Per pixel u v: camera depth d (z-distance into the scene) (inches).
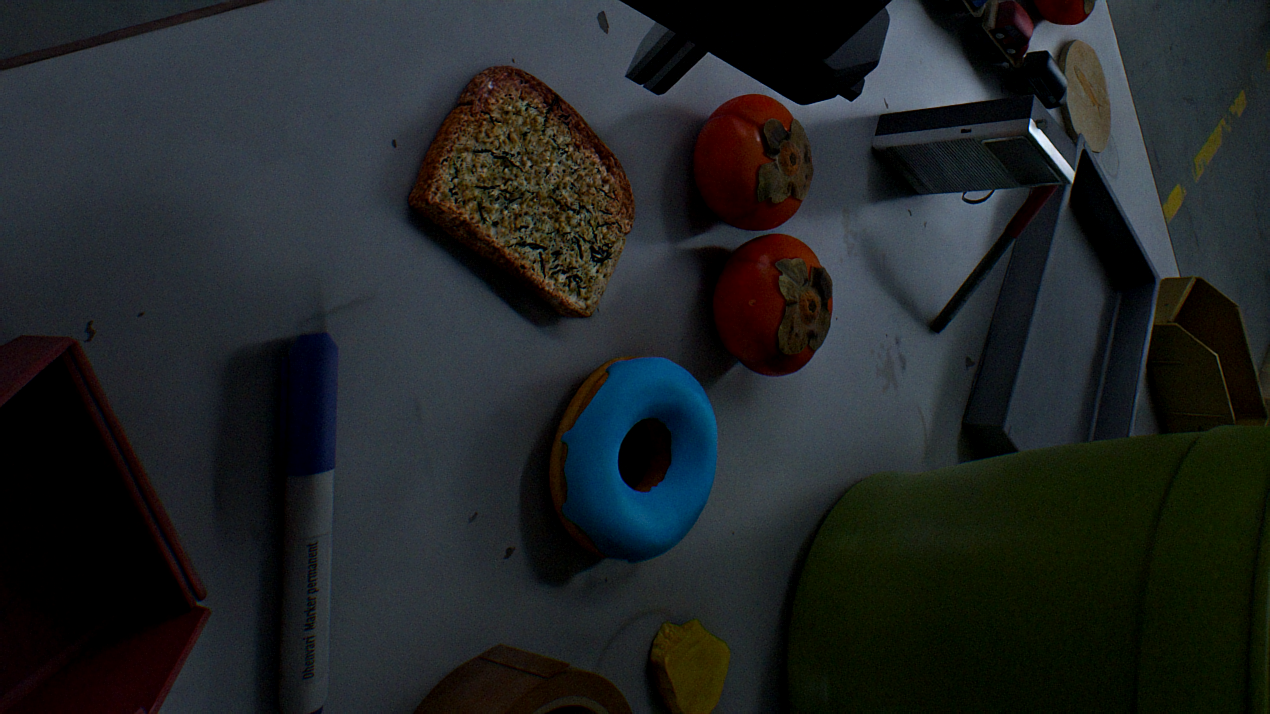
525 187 20.61
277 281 17.09
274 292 17.03
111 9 43.39
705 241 24.90
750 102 24.59
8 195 14.49
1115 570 19.87
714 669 22.17
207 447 15.88
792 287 23.81
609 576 21.15
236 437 16.22
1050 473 23.11
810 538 25.98
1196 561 19.04
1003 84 38.15
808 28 14.13
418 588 18.05
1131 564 19.77
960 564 22.16
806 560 25.21
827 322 24.65
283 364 16.68
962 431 32.13
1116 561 19.99
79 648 14.03
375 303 18.32
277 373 16.85
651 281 23.36
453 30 20.49
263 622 16.07
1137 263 41.93
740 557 24.04
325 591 16.19
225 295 16.44
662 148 24.32
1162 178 133.95
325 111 18.21
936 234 32.89
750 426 25.01
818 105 29.26
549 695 17.49
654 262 23.53
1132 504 20.90
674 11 14.39
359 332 18.01
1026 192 38.11
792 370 24.11
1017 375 32.13
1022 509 22.37
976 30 36.30
